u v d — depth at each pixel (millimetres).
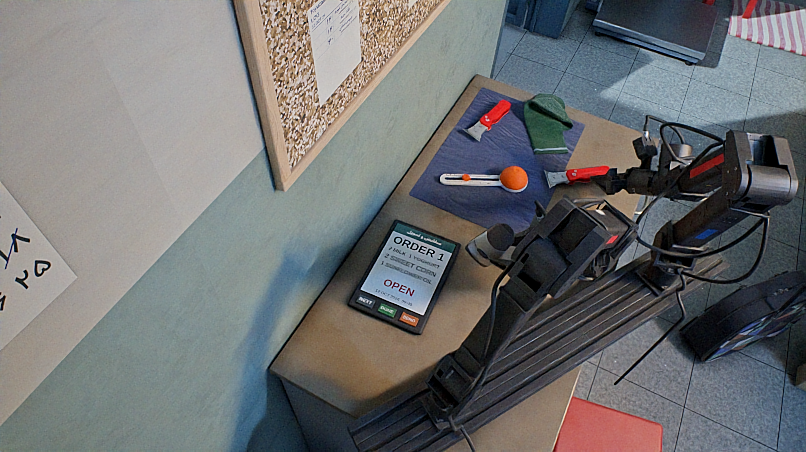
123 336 622
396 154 1256
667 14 2983
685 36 2867
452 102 1518
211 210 678
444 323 1135
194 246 677
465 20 1313
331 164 950
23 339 492
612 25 2909
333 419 1158
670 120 2631
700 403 1814
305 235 974
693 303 2039
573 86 2755
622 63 2881
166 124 546
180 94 546
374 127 1062
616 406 1800
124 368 648
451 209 1311
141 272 604
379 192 1257
